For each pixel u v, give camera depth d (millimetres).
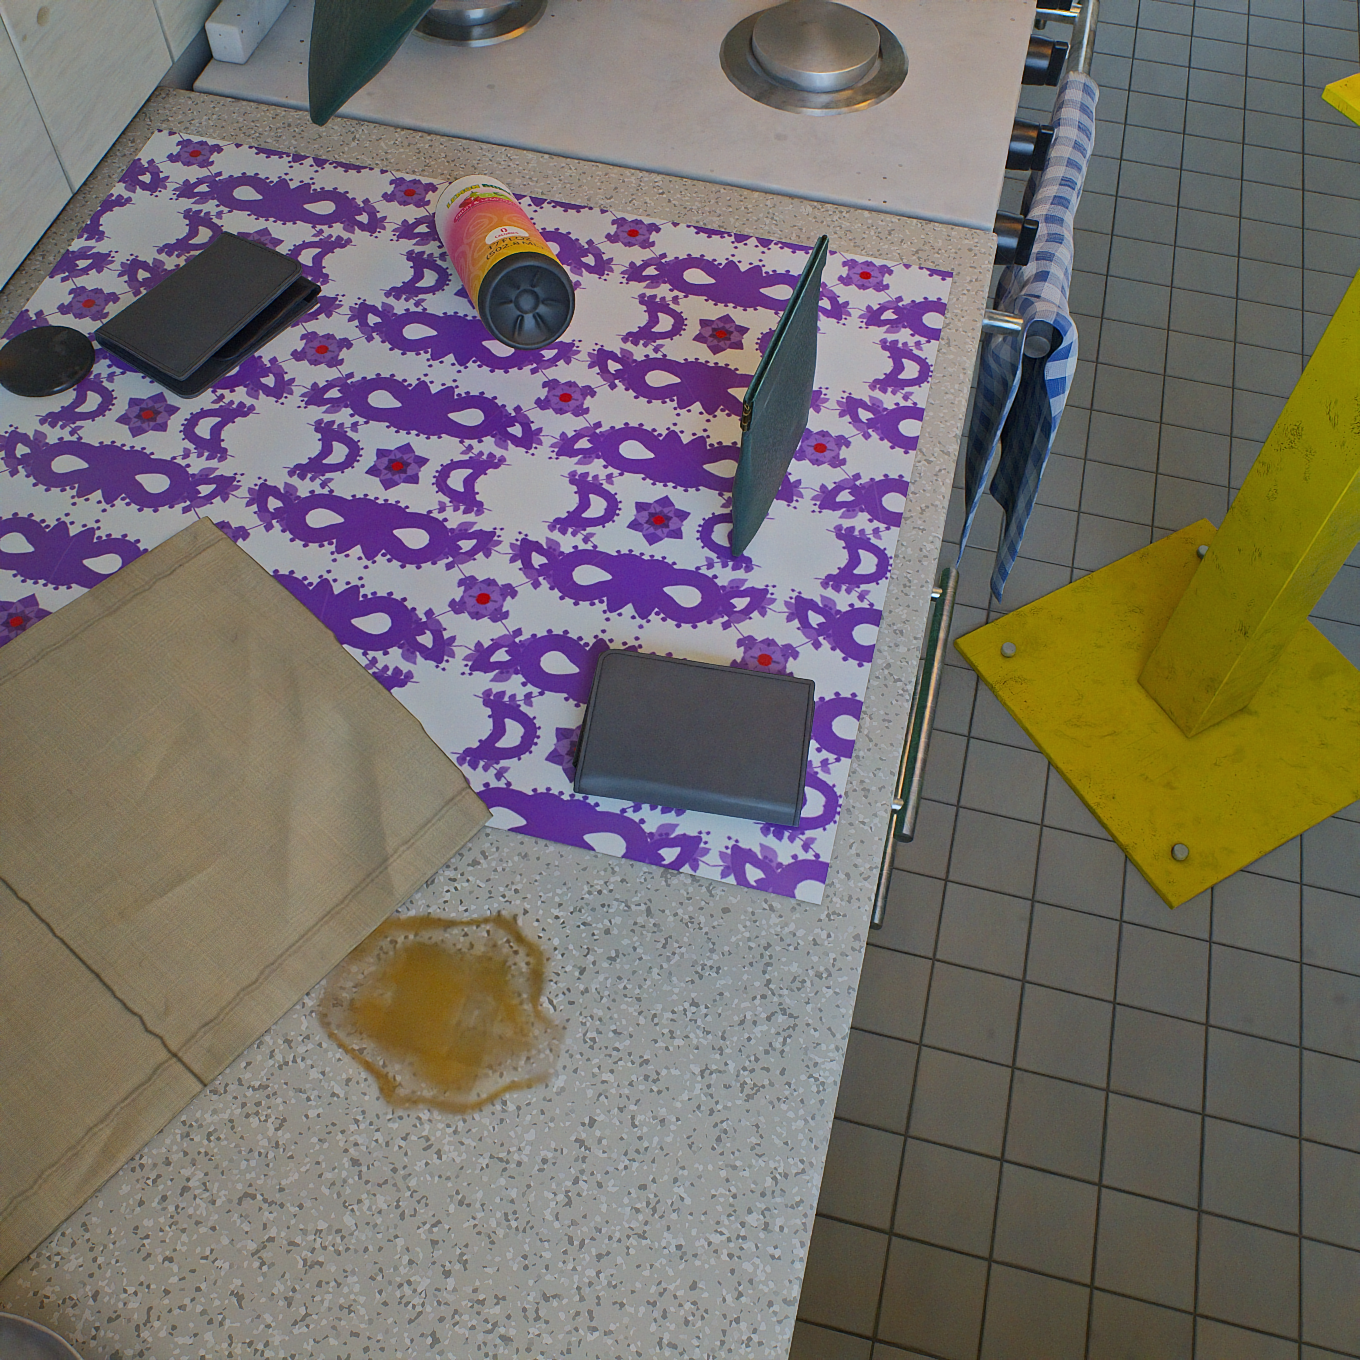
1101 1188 1463
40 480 788
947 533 1947
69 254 893
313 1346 548
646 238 912
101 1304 555
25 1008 619
